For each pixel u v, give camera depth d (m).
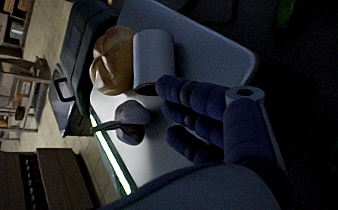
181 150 0.151
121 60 0.314
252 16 0.359
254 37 0.353
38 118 4.302
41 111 4.196
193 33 0.265
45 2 4.831
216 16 0.412
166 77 0.138
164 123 0.286
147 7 0.340
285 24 0.295
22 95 3.902
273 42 0.330
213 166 0.059
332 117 0.269
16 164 2.344
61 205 2.048
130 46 0.316
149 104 0.313
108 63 0.323
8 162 2.323
